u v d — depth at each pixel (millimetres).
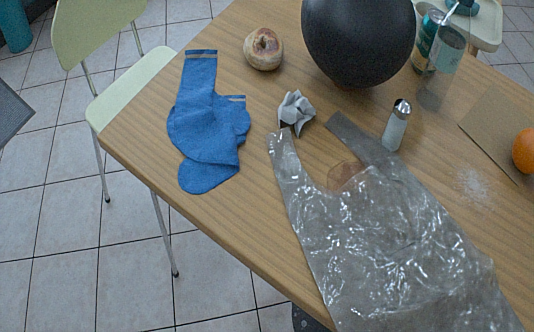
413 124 672
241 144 628
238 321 1193
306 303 482
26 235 1315
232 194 572
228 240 528
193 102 665
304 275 503
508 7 2525
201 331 1169
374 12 547
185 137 625
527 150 572
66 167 1508
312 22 596
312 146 631
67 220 1366
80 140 1595
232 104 672
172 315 1193
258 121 659
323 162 613
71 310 1172
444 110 699
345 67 588
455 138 658
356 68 582
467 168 618
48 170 1495
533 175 616
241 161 608
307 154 621
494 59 2094
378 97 708
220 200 565
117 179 1486
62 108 1705
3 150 1546
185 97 673
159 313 1193
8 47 1995
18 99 1732
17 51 1947
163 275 1269
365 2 549
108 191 1451
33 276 1226
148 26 2091
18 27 1873
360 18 549
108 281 1242
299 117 635
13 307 1152
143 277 1260
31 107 1704
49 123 1648
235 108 667
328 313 474
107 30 1070
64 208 1395
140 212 1405
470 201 579
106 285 1234
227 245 528
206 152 602
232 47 775
